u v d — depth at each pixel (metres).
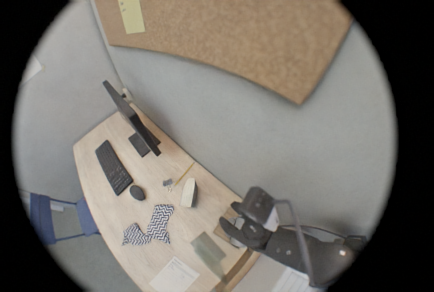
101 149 0.649
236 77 0.167
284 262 0.110
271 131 0.186
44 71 0.290
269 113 0.168
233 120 0.238
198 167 0.635
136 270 0.314
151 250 0.383
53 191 0.605
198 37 0.140
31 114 0.312
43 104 0.369
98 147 0.659
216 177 0.604
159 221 0.464
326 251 0.074
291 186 0.230
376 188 0.070
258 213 0.129
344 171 0.113
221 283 0.342
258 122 0.195
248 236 0.170
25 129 0.295
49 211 0.361
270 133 0.190
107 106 0.816
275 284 0.190
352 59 0.050
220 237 0.425
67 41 0.316
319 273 0.060
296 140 0.159
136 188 0.515
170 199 0.531
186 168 0.629
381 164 0.059
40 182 0.469
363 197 0.092
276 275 0.220
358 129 0.077
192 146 0.540
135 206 0.496
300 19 0.056
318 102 0.104
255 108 0.181
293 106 0.132
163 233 0.427
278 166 0.225
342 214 0.142
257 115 0.187
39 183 0.460
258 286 0.227
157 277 0.309
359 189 0.097
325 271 0.056
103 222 0.421
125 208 0.483
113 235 0.394
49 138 0.484
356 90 0.062
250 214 0.128
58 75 0.382
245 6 0.077
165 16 0.140
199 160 0.613
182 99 0.325
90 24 0.360
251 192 0.150
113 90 0.416
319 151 0.136
